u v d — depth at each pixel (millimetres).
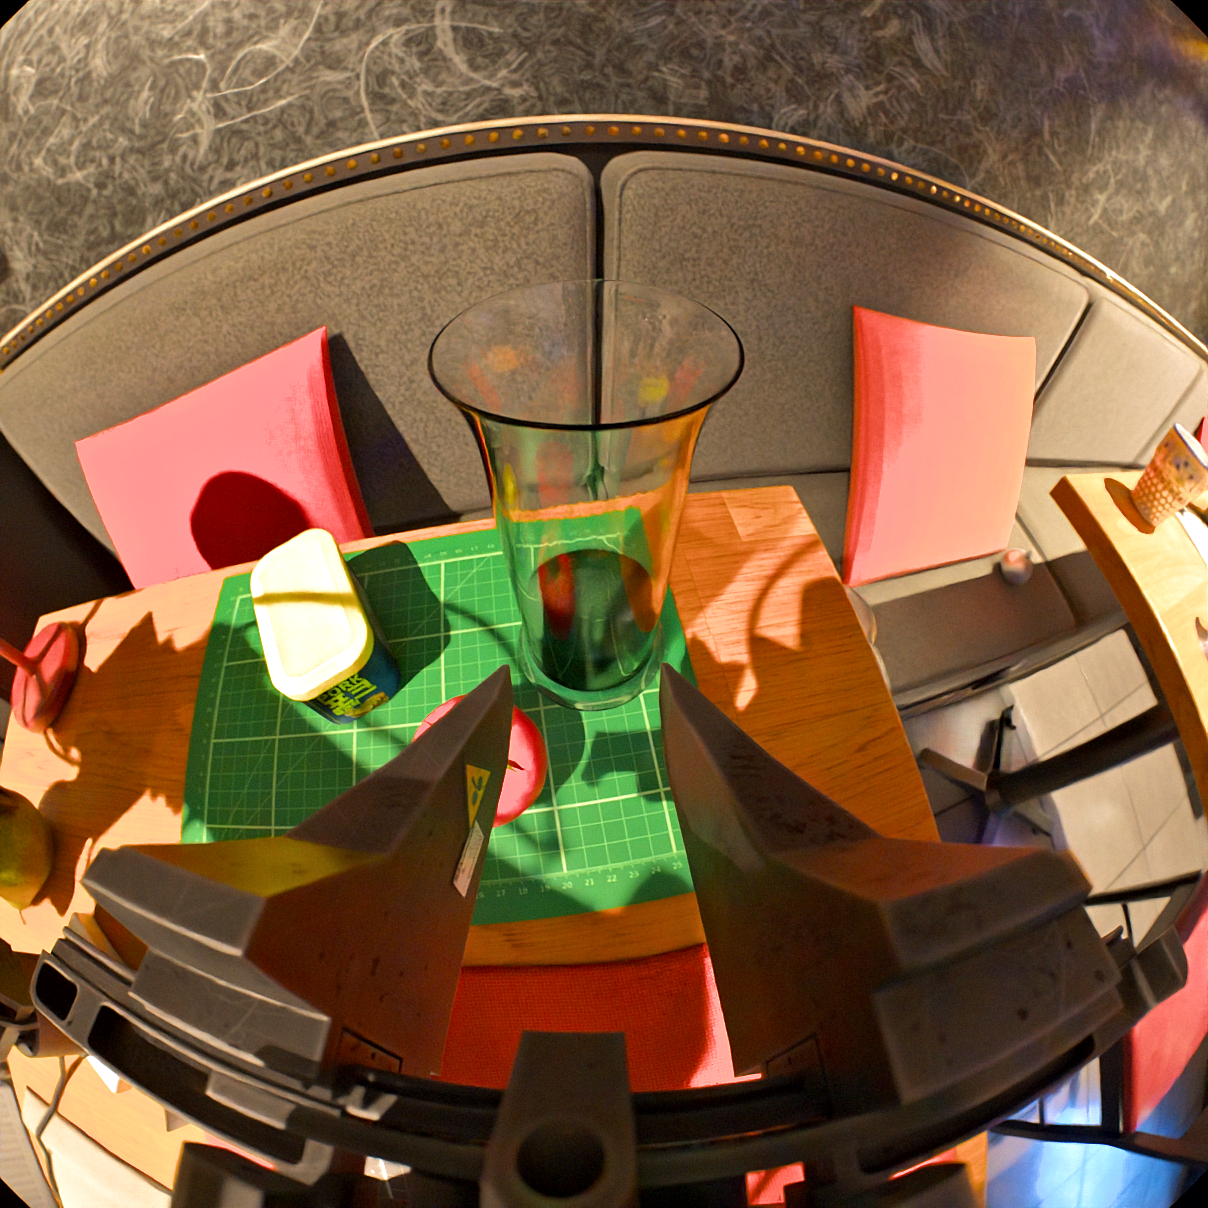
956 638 582
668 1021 156
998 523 585
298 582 211
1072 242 455
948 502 542
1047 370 559
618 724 228
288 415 384
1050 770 641
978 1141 90
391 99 299
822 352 522
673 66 314
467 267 375
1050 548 693
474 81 305
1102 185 324
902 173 362
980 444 502
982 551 622
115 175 216
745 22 258
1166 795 766
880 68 285
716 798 67
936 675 564
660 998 162
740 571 280
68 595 449
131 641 248
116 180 222
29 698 195
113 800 188
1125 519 331
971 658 570
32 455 328
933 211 360
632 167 325
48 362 259
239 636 250
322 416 406
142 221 288
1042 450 747
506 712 98
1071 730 930
